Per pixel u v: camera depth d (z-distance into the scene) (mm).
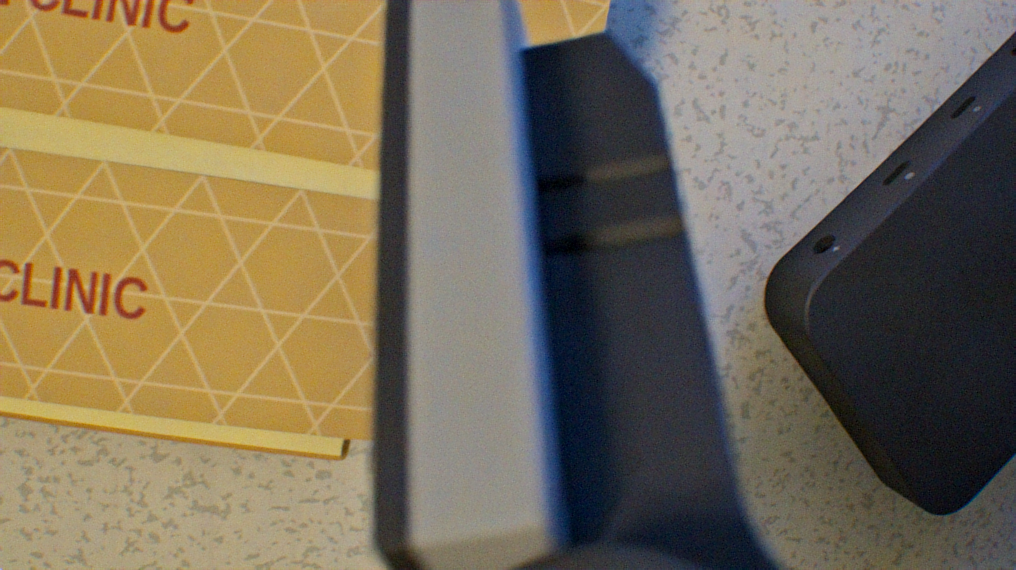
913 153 268
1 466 234
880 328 260
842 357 259
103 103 207
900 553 302
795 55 265
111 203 211
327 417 230
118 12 205
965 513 306
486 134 54
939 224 260
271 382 226
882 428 266
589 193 56
